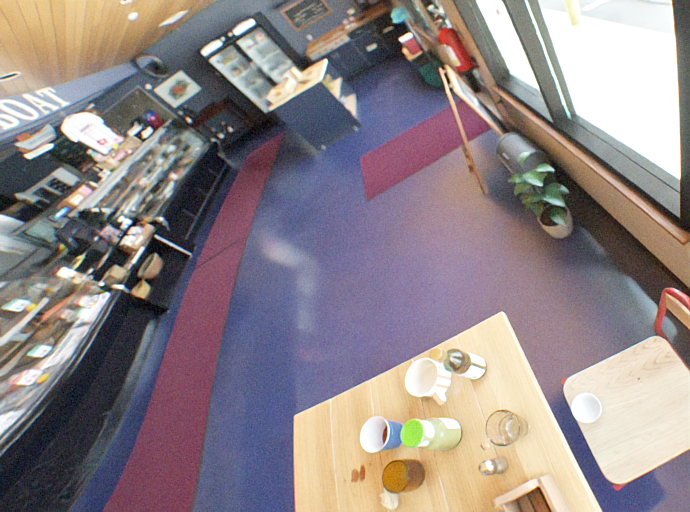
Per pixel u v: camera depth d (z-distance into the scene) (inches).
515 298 69.05
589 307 62.18
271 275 105.58
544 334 61.40
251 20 193.13
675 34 22.04
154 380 88.29
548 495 21.09
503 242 81.11
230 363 82.76
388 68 235.11
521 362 32.01
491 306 69.61
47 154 190.56
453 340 36.24
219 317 99.21
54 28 85.86
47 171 195.96
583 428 34.59
